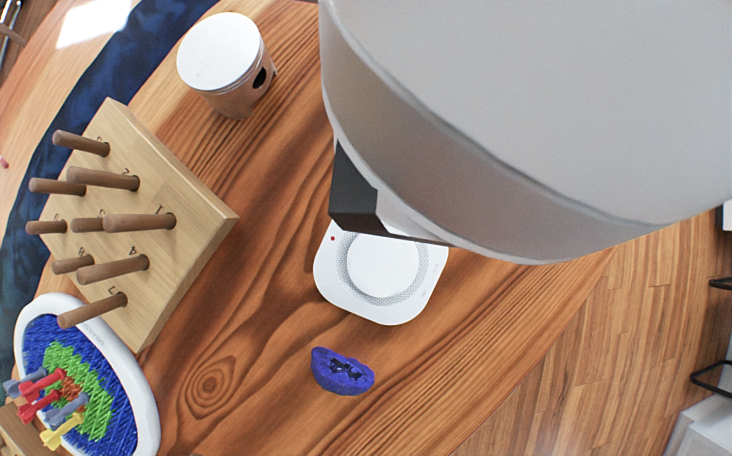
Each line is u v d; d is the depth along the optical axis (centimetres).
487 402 29.4
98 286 23.2
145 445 24.8
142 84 26.3
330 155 27.9
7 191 24.8
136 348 23.6
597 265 30.0
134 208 23.4
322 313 28.1
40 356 24.3
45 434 18.1
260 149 27.5
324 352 27.3
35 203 25.4
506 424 109.7
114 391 25.8
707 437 90.0
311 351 26.9
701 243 116.6
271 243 27.7
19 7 86.0
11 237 25.0
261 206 27.6
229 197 27.3
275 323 27.8
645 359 114.8
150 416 25.4
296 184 27.7
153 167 23.5
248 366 27.7
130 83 26.2
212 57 20.0
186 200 23.8
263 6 27.1
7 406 23.0
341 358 27.5
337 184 5.6
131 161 23.3
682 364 117.7
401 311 26.0
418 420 28.9
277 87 27.4
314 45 27.6
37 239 25.5
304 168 27.8
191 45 19.8
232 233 27.4
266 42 27.2
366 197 5.2
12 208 25.0
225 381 27.5
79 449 24.5
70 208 22.8
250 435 27.8
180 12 26.4
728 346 122.1
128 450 25.9
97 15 25.4
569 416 112.0
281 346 27.9
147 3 26.0
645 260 113.1
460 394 29.2
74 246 22.9
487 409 29.5
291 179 27.7
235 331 27.6
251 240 27.5
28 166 25.2
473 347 29.2
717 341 120.5
